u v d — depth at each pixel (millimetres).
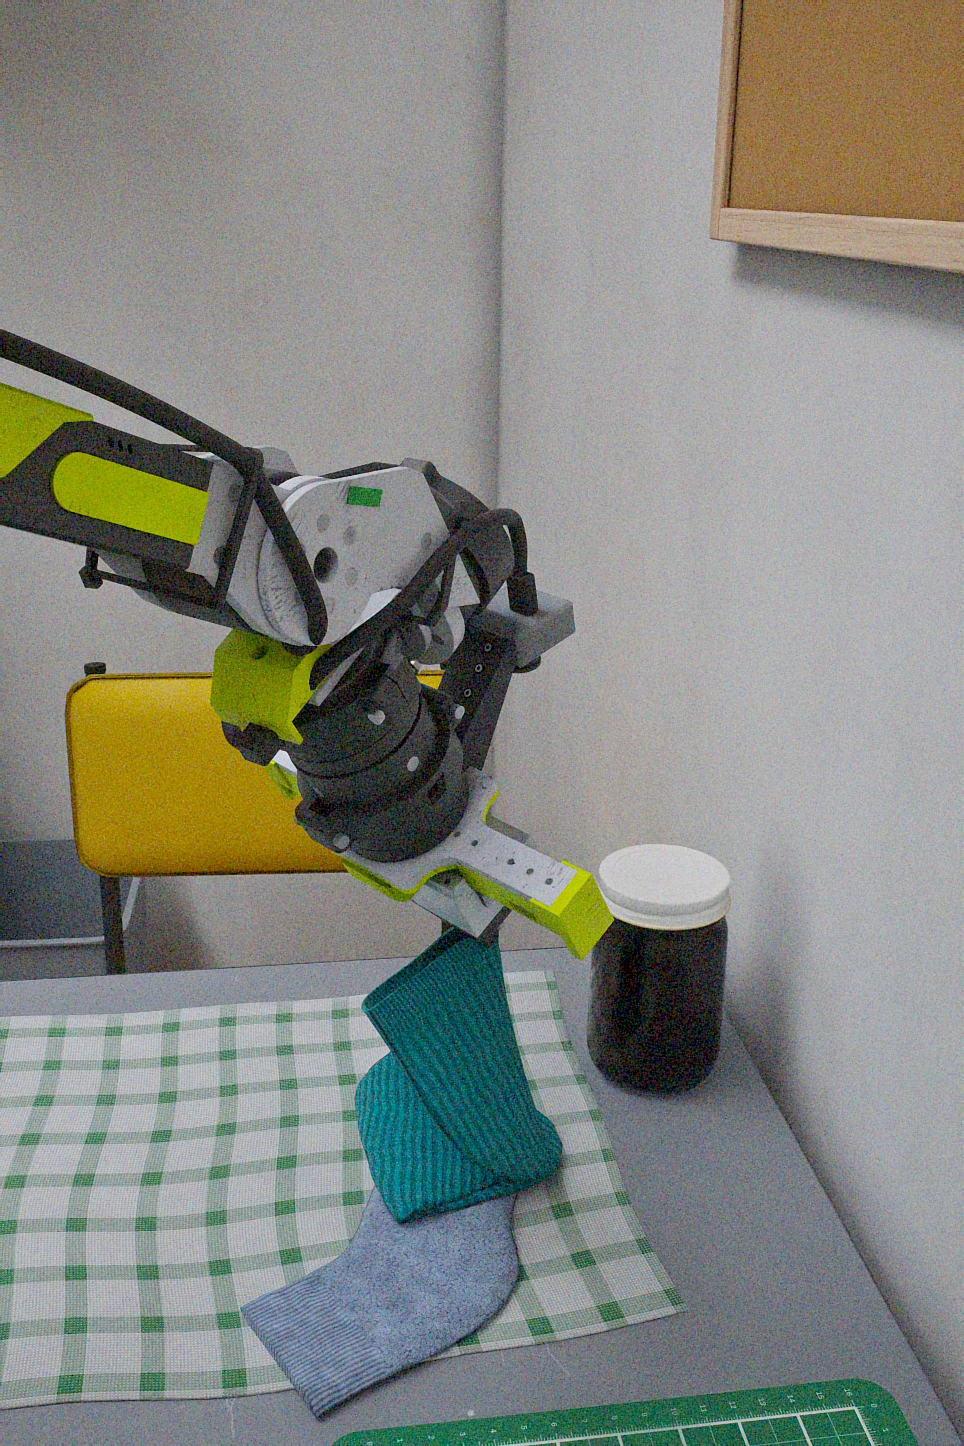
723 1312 632
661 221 971
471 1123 641
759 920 825
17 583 1727
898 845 630
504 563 548
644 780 1082
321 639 460
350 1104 772
